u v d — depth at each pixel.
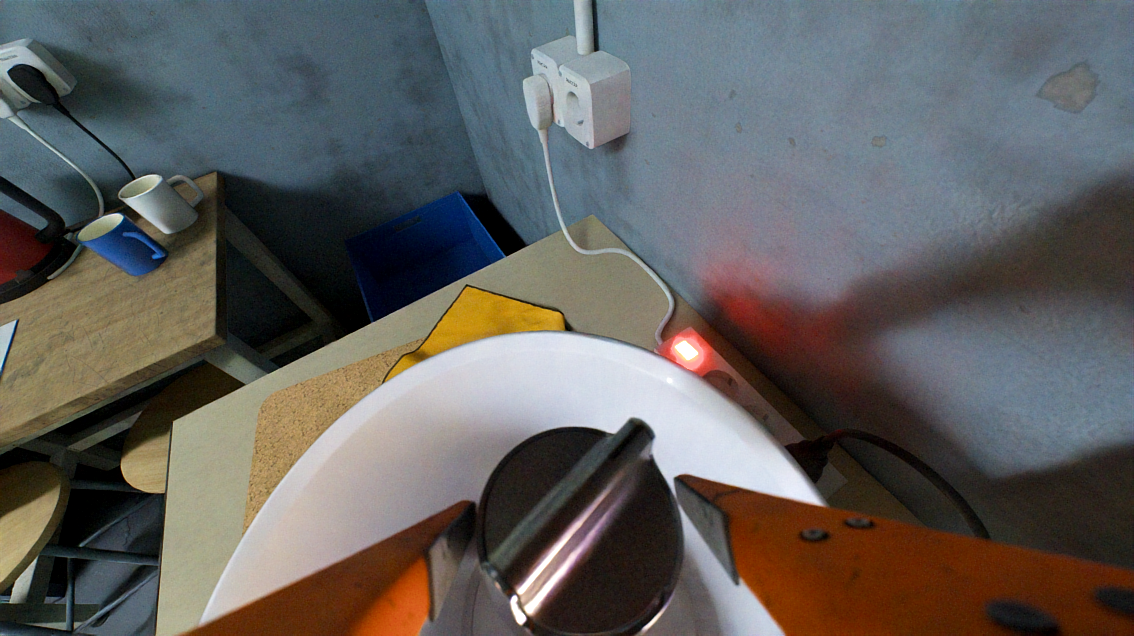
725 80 0.336
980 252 0.237
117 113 0.851
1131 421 0.214
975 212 0.230
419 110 1.151
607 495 0.098
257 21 0.867
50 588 1.106
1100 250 0.194
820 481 0.367
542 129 0.540
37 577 0.984
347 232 1.282
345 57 0.985
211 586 0.417
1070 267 0.206
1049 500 0.268
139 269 0.765
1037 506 0.277
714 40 0.327
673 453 0.260
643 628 0.086
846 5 0.237
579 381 0.255
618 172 0.561
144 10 0.779
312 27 0.918
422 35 1.035
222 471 0.494
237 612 0.056
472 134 1.213
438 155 1.267
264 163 1.045
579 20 0.436
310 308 1.297
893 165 0.256
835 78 0.261
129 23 0.780
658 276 0.595
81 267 0.819
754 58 0.304
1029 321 0.232
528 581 0.082
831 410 0.412
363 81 1.036
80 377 0.634
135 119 0.871
